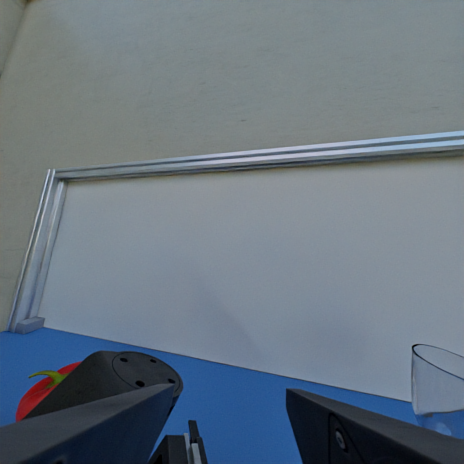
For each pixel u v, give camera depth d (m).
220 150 0.594
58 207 0.480
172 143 0.640
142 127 0.683
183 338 0.347
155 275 0.386
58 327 0.421
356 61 0.552
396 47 0.534
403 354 0.265
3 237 0.729
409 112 0.492
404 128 0.487
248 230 0.356
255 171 0.376
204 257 0.367
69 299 0.428
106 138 0.712
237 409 0.235
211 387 0.268
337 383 0.278
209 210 0.384
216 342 0.331
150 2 0.812
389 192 0.309
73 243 0.458
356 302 0.291
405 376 0.260
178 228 0.394
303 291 0.312
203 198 0.393
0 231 0.739
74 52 0.861
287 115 0.567
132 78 0.745
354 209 0.317
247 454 0.185
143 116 0.693
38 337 0.385
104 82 0.776
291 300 0.314
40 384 0.222
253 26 0.662
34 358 0.319
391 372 0.265
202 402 0.243
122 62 0.776
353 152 0.298
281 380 0.286
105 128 0.723
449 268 0.271
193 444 0.118
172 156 0.630
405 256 0.287
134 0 0.839
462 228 0.276
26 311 0.427
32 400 0.198
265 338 0.313
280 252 0.334
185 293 0.363
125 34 0.807
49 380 0.229
